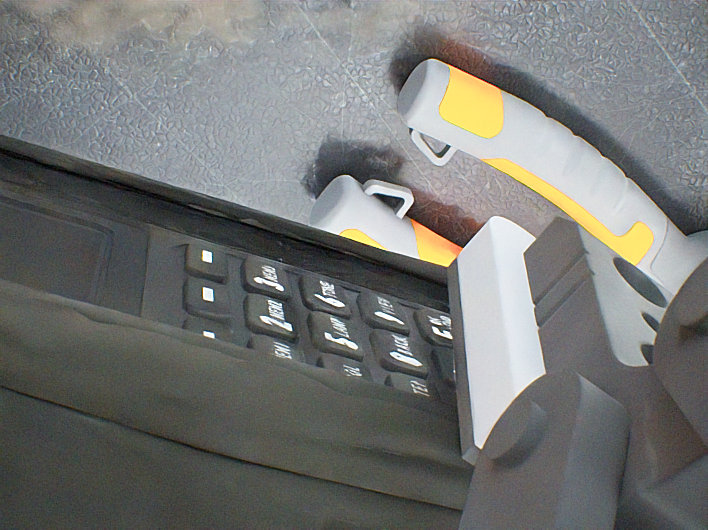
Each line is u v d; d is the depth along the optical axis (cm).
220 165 41.8
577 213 41.6
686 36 41.1
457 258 14.2
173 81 40.2
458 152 42.4
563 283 12.7
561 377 10.4
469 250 14.0
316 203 42.0
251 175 42.1
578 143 41.1
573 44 40.8
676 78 41.8
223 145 41.5
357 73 40.6
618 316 11.9
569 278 12.7
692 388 8.8
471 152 40.2
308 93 40.8
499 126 39.8
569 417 9.9
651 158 43.2
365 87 40.9
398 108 40.3
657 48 41.2
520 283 13.2
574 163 40.8
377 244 41.3
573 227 13.3
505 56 40.8
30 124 40.5
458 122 39.5
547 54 40.9
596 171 41.1
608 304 12.0
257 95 40.7
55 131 40.7
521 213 43.8
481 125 39.7
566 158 40.7
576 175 40.9
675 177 43.6
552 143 40.4
